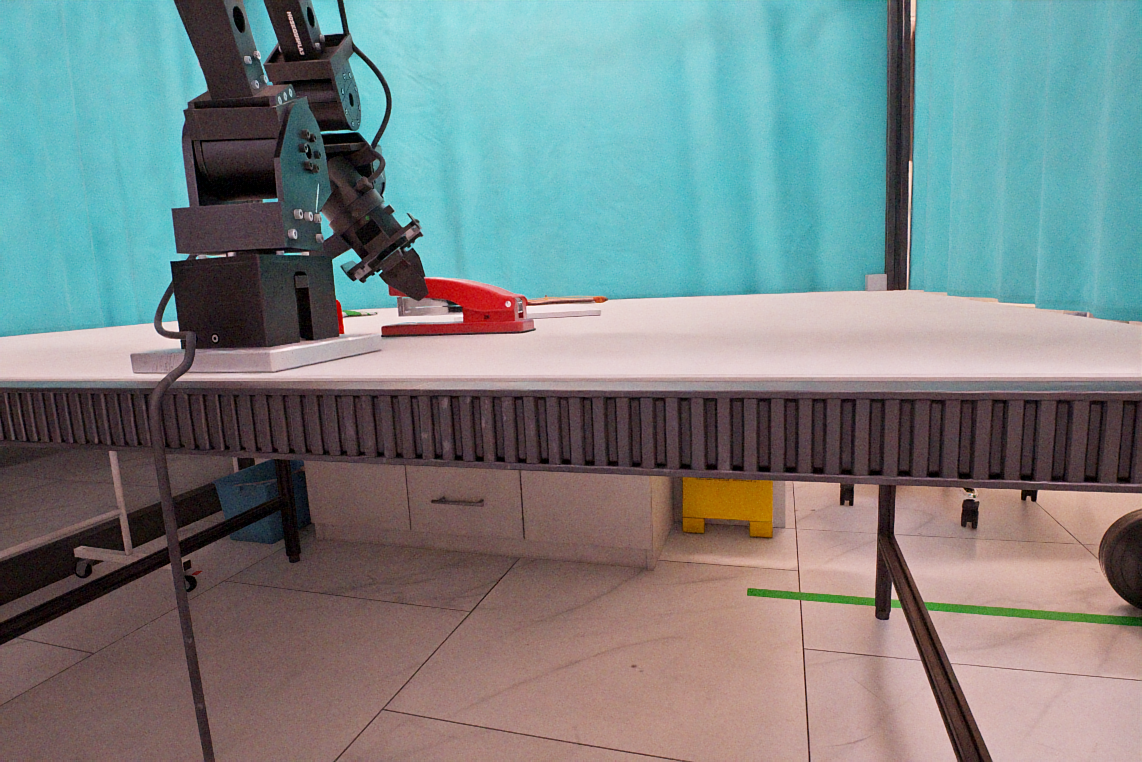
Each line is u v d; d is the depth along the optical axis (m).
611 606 1.665
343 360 0.503
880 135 1.415
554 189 1.643
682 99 1.540
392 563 1.987
